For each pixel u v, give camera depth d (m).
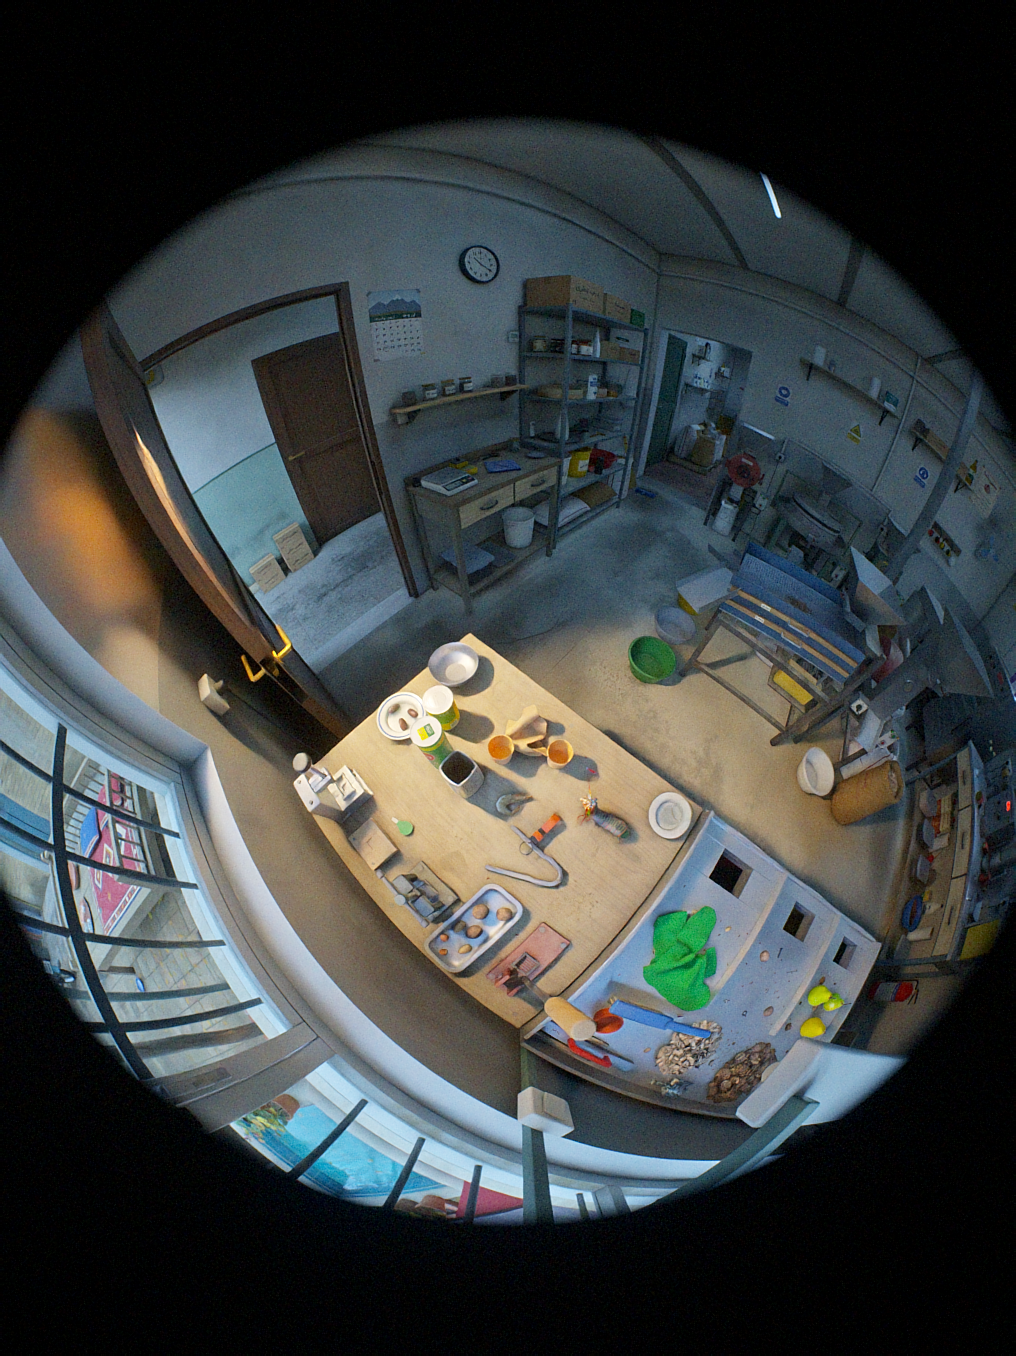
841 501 1.810
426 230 0.434
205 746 0.459
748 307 1.035
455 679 0.891
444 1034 0.297
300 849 0.539
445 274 0.739
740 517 2.804
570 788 0.721
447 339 1.101
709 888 0.554
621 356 1.606
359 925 0.473
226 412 1.253
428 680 0.894
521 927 0.543
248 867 0.348
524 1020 0.407
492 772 0.747
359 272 0.512
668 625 2.130
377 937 0.483
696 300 1.322
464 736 0.800
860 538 1.838
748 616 1.325
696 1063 0.249
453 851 0.641
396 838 0.653
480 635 2.093
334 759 0.758
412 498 1.686
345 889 0.563
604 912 0.553
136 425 0.186
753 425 2.067
